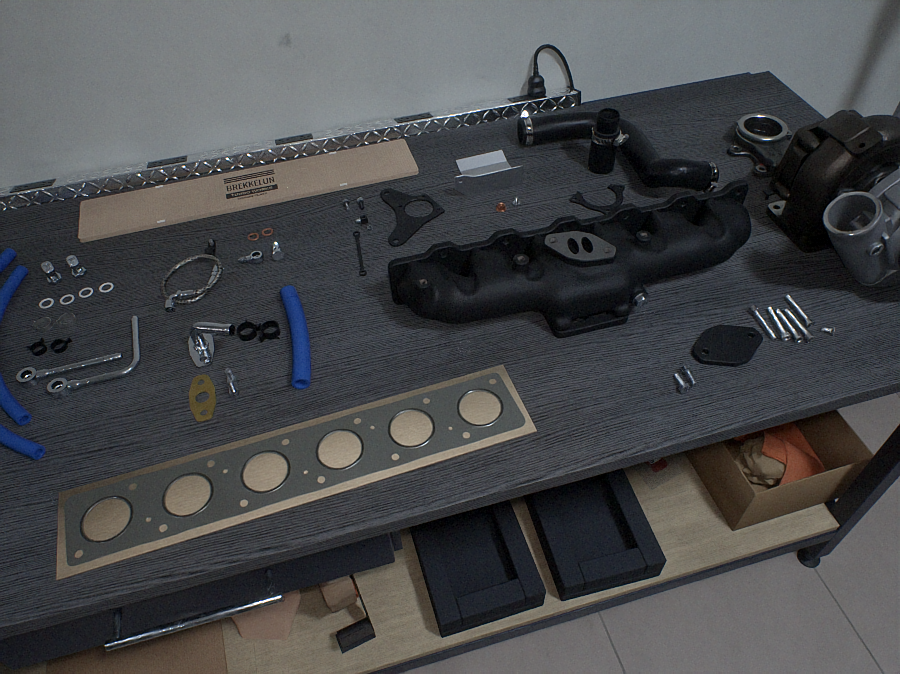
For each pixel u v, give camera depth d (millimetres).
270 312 1001
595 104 1341
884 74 1594
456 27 1234
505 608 1254
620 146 1211
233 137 1268
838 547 1572
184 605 869
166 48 1125
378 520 783
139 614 854
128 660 1244
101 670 1235
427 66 1272
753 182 1168
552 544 1311
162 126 1216
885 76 1600
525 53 1307
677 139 1256
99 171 1229
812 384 891
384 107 1308
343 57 1216
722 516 1414
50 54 1084
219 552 764
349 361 937
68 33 1070
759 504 1322
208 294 1028
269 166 1221
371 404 885
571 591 1278
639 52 1374
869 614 1474
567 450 836
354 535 781
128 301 1023
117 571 753
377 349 949
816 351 926
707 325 961
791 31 1437
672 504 1434
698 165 1095
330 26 1172
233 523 782
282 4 1125
